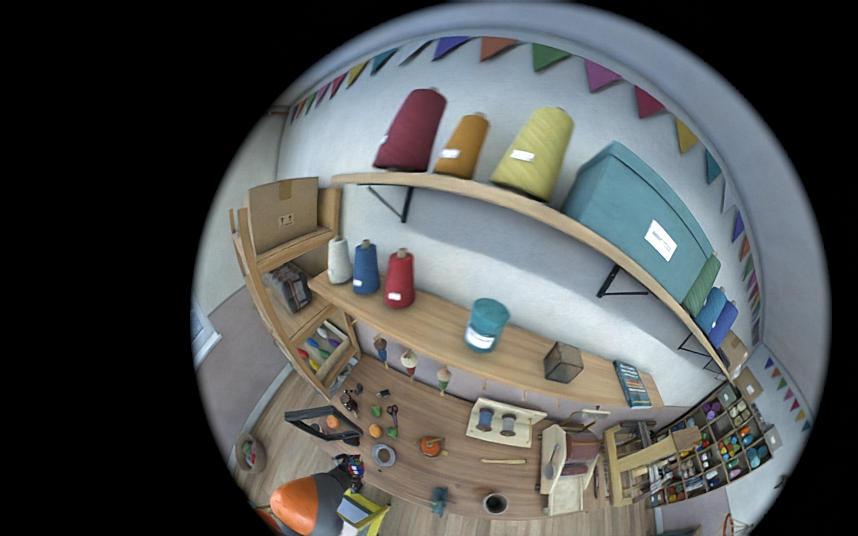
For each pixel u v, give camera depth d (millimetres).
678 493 561
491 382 816
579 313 552
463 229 433
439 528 522
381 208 380
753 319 367
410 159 188
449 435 718
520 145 181
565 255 451
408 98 88
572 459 610
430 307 490
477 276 514
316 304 443
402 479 419
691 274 201
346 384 608
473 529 602
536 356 505
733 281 324
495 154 301
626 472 1312
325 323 685
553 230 415
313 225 285
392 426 606
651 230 183
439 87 136
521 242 445
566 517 814
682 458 885
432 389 890
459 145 182
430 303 504
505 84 148
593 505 585
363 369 740
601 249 213
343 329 726
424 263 498
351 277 422
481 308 396
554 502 495
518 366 449
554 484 543
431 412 778
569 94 153
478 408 828
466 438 741
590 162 203
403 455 519
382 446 473
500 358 448
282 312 282
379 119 167
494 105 199
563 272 481
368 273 364
